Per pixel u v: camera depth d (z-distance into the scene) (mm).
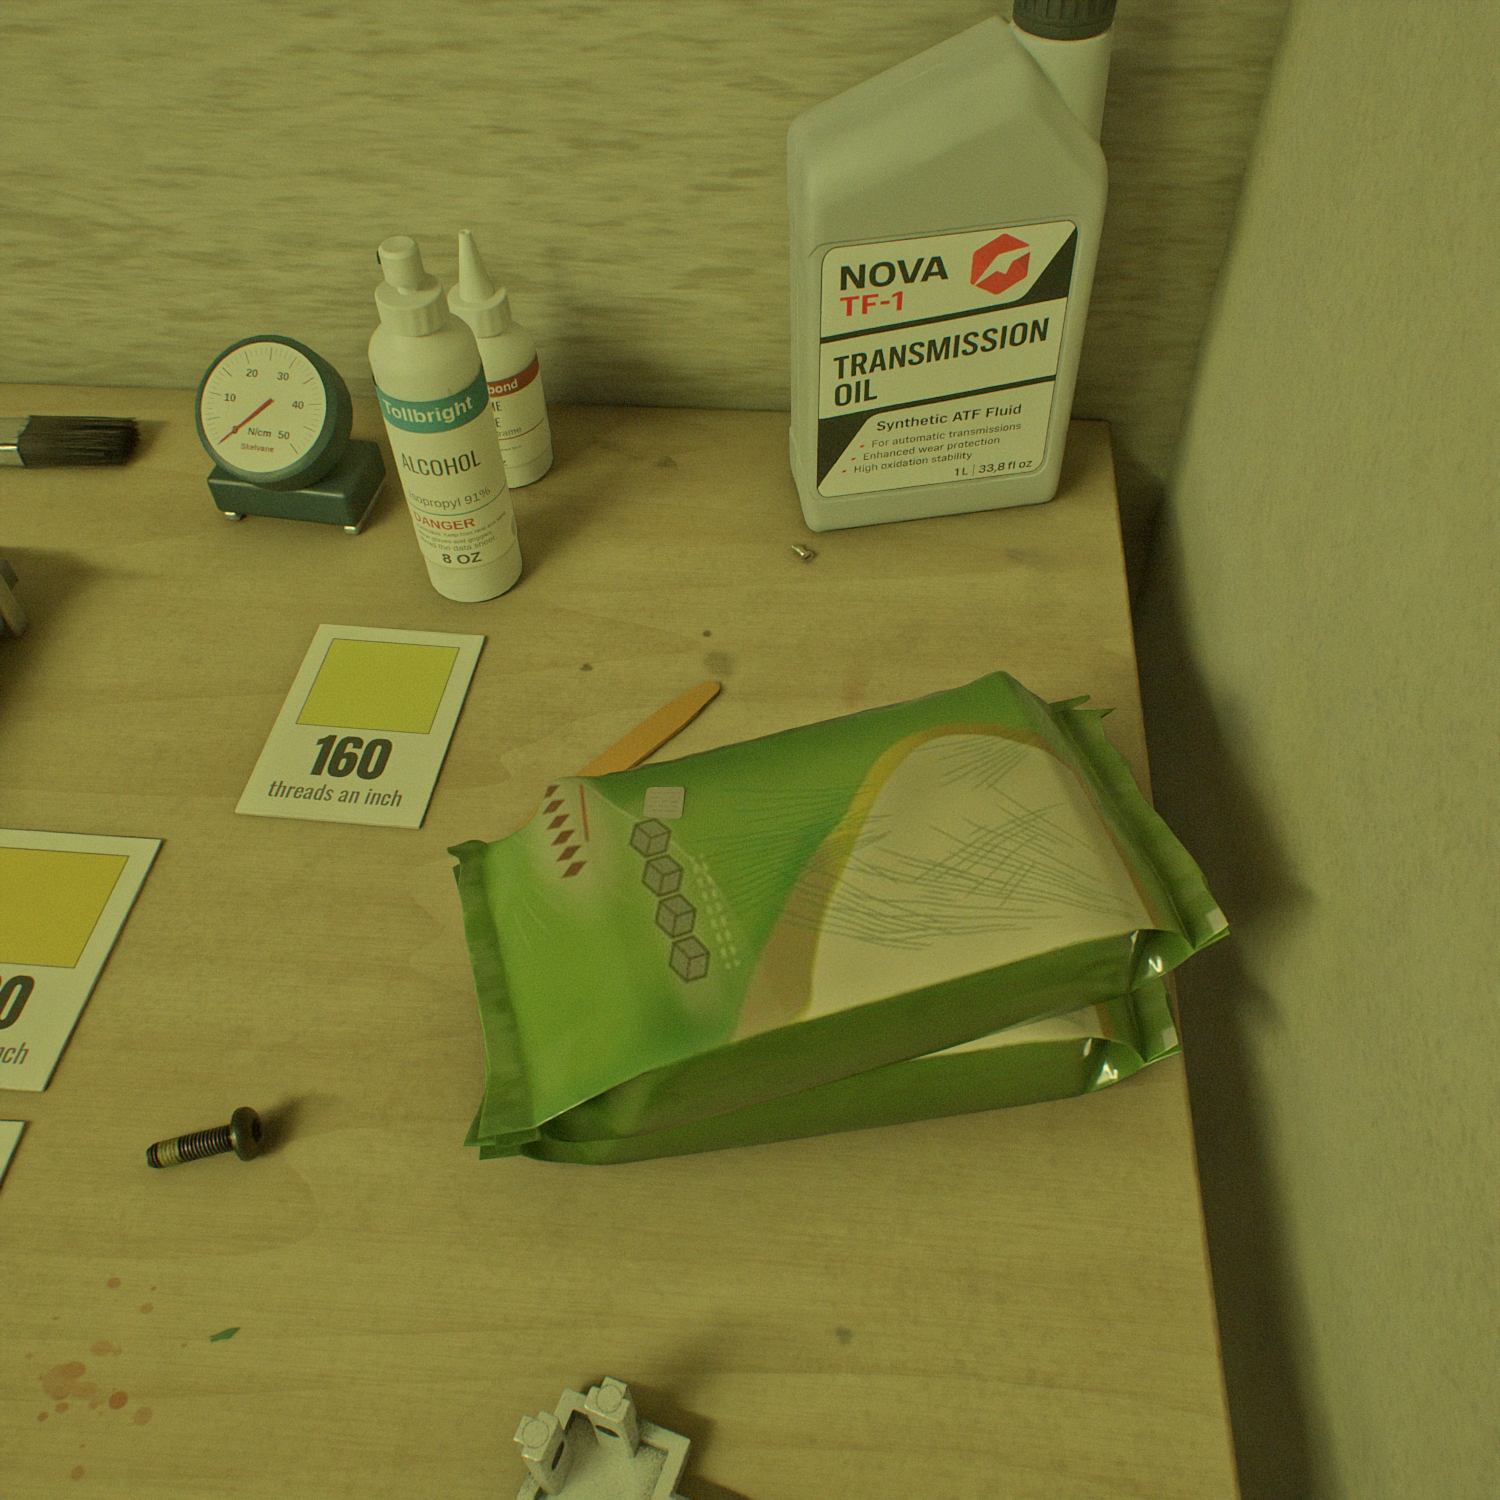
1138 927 470
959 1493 455
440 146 723
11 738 674
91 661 705
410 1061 558
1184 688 762
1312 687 545
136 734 673
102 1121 546
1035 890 472
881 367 676
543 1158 515
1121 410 806
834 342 661
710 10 661
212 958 591
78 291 809
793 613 714
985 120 593
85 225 776
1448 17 451
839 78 679
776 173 717
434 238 762
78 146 742
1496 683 388
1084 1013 510
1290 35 630
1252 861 615
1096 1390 473
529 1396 477
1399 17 495
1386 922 458
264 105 715
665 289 772
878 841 484
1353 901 489
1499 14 414
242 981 584
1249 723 630
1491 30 418
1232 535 677
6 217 778
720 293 771
